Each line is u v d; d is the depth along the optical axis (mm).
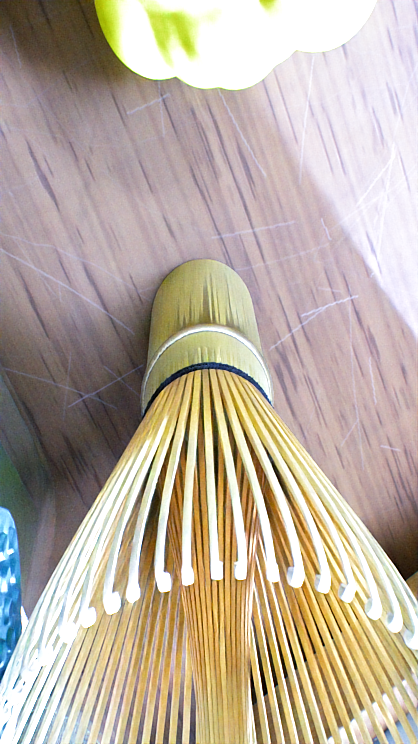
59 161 178
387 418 206
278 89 174
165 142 177
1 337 194
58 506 213
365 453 209
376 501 215
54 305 191
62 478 210
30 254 186
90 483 211
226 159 179
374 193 183
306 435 207
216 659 111
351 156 180
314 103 175
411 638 87
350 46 171
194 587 122
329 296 192
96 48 170
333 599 134
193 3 118
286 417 205
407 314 195
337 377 201
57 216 183
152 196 182
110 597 84
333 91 174
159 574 83
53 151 178
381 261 189
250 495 135
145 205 183
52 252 186
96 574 134
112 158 178
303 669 136
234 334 160
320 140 178
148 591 146
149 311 193
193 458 105
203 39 121
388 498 215
